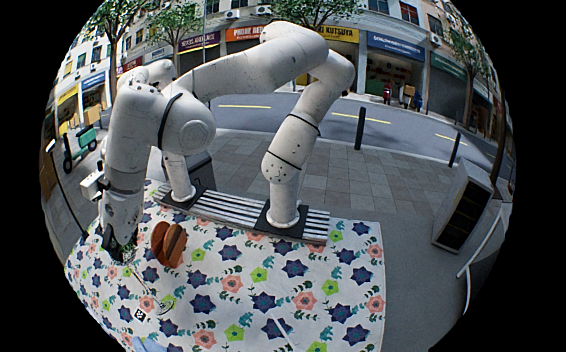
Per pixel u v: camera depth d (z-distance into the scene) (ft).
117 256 0.718
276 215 2.279
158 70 1.770
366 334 1.106
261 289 1.703
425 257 4.239
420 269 3.914
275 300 1.590
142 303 1.248
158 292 1.457
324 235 2.225
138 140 0.616
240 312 1.444
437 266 3.760
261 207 2.647
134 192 0.755
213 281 1.739
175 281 1.647
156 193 2.792
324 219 2.474
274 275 1.863
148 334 0.901
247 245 2.223
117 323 0.770
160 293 1.454
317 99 1.560
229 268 1.914
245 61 0.875
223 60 0.910
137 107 0.546
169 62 1.842
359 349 0.958
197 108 0.722
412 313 2.711
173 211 2.652
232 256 2.065
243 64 0.891
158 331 1.002
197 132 0.735
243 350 1.053
